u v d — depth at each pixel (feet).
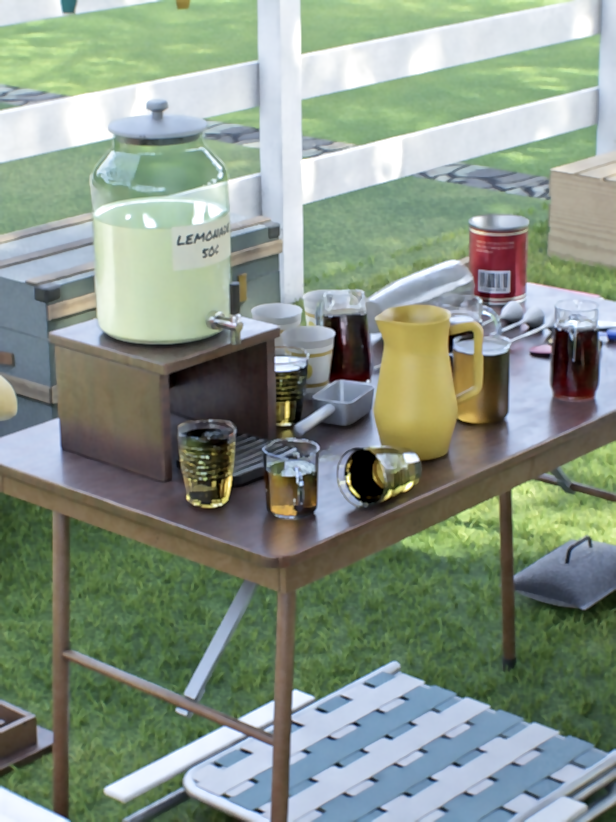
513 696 12.578
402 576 14.233
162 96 19.146
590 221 21.746
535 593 13.692
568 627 13.448
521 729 11.565
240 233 16.824
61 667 10.092
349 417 9.951
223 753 11.336
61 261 16.063
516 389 10.483
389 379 9.429
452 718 11.689
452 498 9.443
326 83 20.814
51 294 15.387
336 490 9.195
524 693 12.629
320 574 8.831
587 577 13.709
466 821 10.629
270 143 20.156
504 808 10.902
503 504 12.475
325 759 11.259
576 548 14.067
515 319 11.539
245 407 9.845
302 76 20.525
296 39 19.903
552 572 13.745
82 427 9.599
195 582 14.193
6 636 13.417
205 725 12.178
